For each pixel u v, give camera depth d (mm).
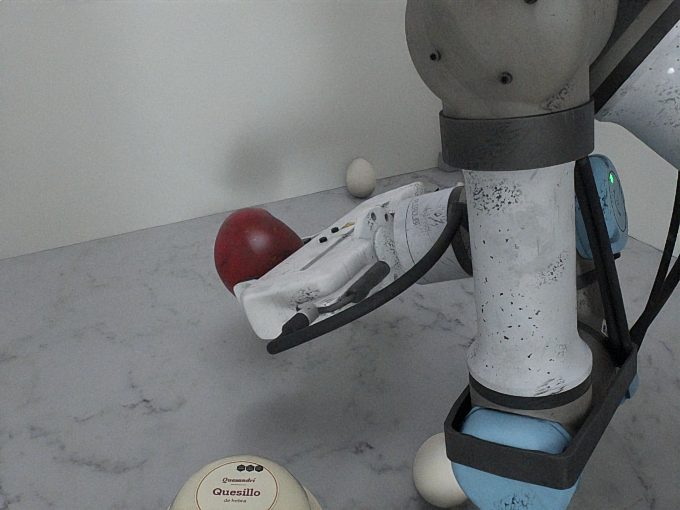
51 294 675
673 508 439
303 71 841
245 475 380
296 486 381
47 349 590
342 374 564
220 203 858
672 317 651
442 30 253
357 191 896
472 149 270
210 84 784
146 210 808
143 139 769
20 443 485
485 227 293
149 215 813
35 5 654
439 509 437
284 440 492
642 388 551
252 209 535
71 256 750
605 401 328
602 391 357
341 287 409
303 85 850
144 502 438
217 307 657
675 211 384
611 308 367
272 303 416
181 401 530
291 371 567
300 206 887
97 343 600
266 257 508
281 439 493
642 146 771
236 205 872
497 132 261
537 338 303
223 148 828
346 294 400
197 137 803
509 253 290
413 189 514
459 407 351
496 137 262
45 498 440
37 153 714
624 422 514
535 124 256
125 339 606
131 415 515
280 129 859
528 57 242
